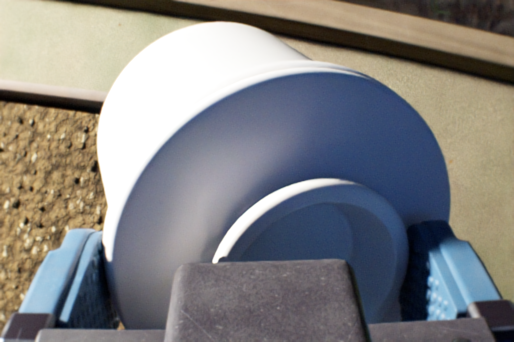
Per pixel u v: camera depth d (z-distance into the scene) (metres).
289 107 0.163
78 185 0.481
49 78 0.554
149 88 0.204
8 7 0.571
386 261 0.178
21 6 0.569
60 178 0.484
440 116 0.484
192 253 0.172
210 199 0.167
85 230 0.174
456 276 0.150
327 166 0.174
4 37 0.569
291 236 0.180
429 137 0.181
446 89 0.484
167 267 0.172
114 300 0.172
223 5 0.488
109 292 0.179
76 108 0.506
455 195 0.476
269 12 0.480
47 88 0.479
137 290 0.172
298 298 0.099
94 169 0.479
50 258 0.161
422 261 0.166
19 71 0.561
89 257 0.162
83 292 0.153
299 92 0.162
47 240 0.481
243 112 0.160
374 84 0.169
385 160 0.179
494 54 0.444
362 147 0.175
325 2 0.472
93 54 0.548
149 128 0.182
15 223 0.489
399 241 0.172
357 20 0.466
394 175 0.183
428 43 0.454
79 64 0.549
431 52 0.462
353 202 0.162
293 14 0.476
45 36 0.561
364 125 0.172
